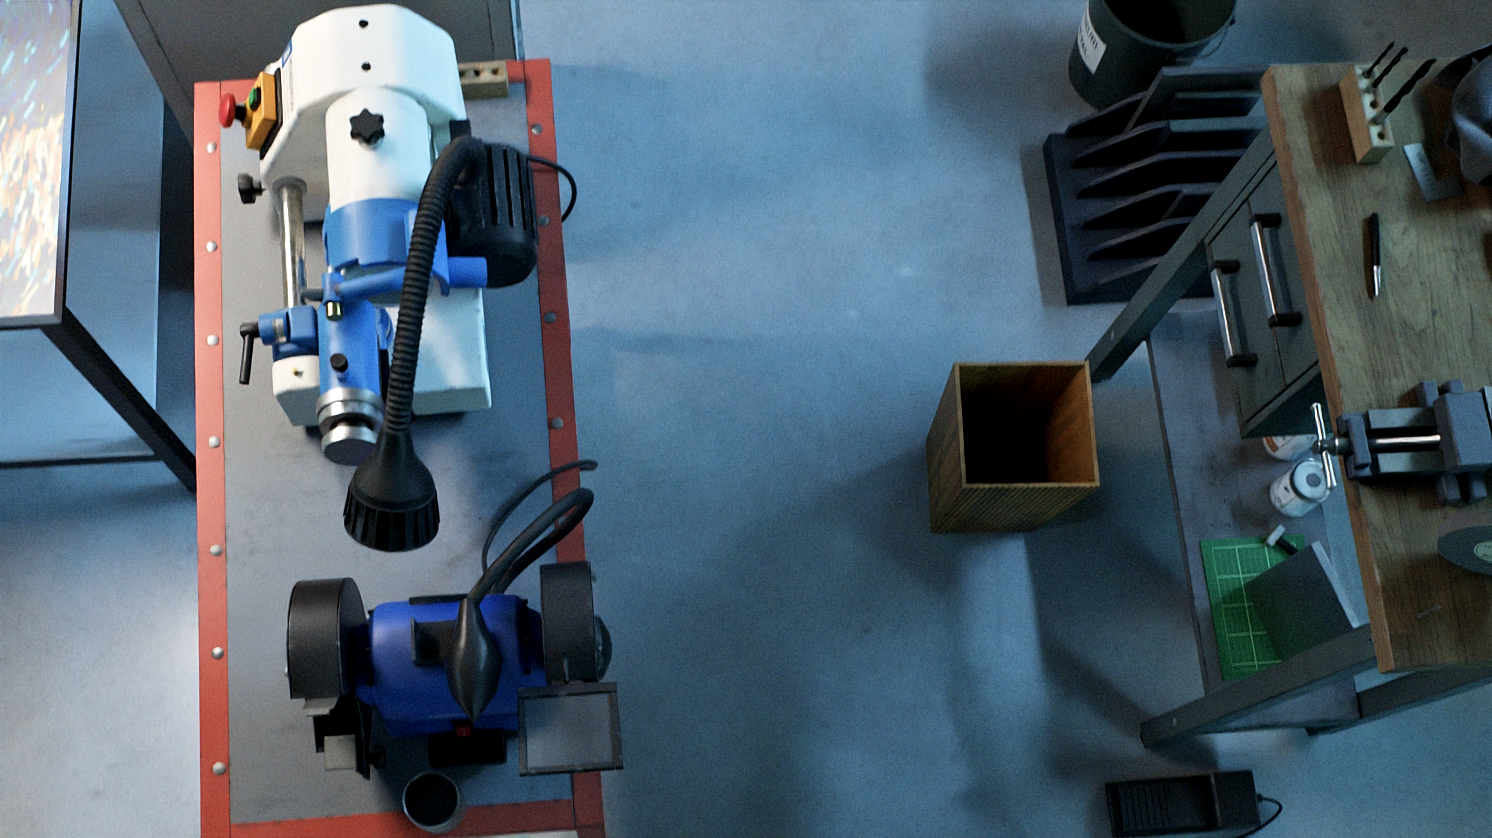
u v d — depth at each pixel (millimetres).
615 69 2692
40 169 1815
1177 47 2410
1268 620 2229
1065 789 2398
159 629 2462
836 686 2436
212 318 1721
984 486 2192
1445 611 1577
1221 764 2406
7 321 1785
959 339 2572
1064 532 2494
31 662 2450
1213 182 2548
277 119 1560
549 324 1719
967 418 2425
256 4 1825
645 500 2509
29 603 2472
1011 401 2363
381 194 1460
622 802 2395
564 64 2695
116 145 2407
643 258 2609
